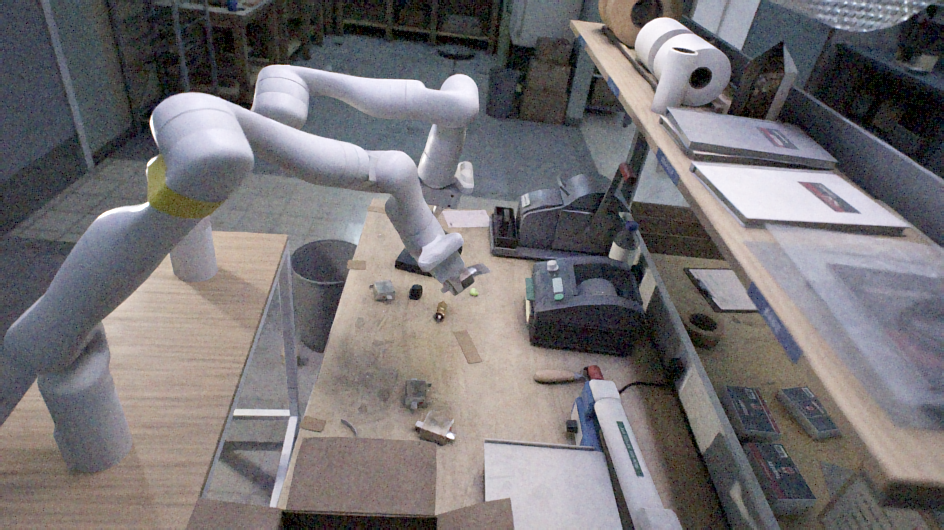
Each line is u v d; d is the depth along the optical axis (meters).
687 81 0.919
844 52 5.709
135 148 3.831
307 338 2.432
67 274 0.713
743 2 3.018
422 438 1.106
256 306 1.337
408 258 1.565
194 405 1.082
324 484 0.836
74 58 3.257
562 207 1.625
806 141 0.839
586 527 0.916
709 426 1.128
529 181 4.138
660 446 1.159
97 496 0.913
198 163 0.606
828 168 0.788
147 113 4.114
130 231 0.662
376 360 1.265
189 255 1.338
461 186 1.095
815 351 0.466
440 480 1.034
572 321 1.313
